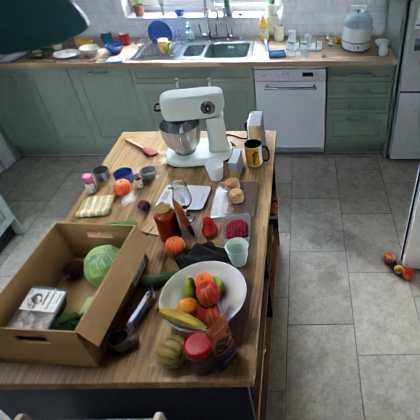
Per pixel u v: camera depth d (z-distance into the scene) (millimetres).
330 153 3838
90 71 3255
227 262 1571
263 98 3405
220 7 3633
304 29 3609
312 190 3403
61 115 3510
